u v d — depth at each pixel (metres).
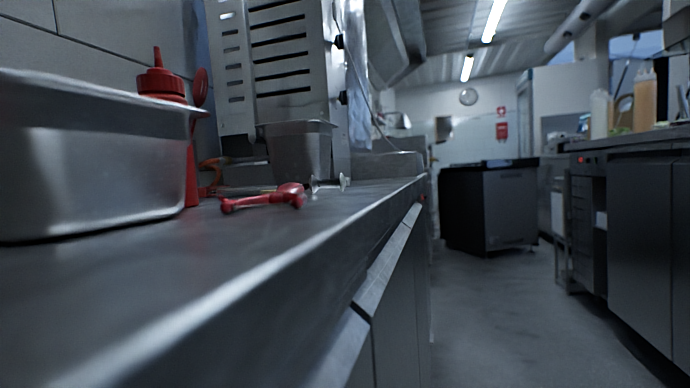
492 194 2.846
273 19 0.917
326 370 0.232
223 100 0.988
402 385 0.503
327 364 0.238
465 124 5.878
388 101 5.367
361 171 1.084
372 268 0.426
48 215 0.207
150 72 0.407
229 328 0.094
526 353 1.481
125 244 0.187
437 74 5.366
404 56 3.968
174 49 1.020
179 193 0.298
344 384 0.232
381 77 4.028
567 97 3.451
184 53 1.059
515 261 2.810
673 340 1.152
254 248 0.151
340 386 0.228
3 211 0.199
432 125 6.038
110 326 0.078
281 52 0.920
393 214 0.415
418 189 0.881
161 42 0.974
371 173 1.075
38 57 0.677
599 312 1.821
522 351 1.498
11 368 0.063
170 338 0.075
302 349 0.168
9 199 0.198
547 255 2.921
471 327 1.741
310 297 0.151
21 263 0.157
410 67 4.336
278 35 0.917
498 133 5.698
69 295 0.103
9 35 0.635
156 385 0.070
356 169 1.088
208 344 0.086
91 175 0.225
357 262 0.234
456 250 3.290
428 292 1.478
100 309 0.089
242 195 0.569
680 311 1.109
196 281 0.108
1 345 0.073
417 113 6.095
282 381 0.147
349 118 1.090
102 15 0.809
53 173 0.206
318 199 0.406
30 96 0.194
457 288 2.292
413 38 3.753
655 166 1.193
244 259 0.132
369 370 0.304
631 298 1.389
